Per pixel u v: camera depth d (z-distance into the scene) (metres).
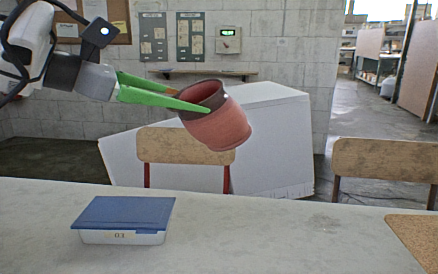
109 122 3.161
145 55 2.825
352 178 2.434
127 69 2.933
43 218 0.733
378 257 0.613
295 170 1.950
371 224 0.723
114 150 1.413
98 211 0.665
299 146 1.894
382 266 0.589
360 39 7.543
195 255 0.613
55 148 3.025
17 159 2.745
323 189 2.251
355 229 0.703
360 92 6.425
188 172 1.689
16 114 3.291
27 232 0.680
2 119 3.219
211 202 0.812
